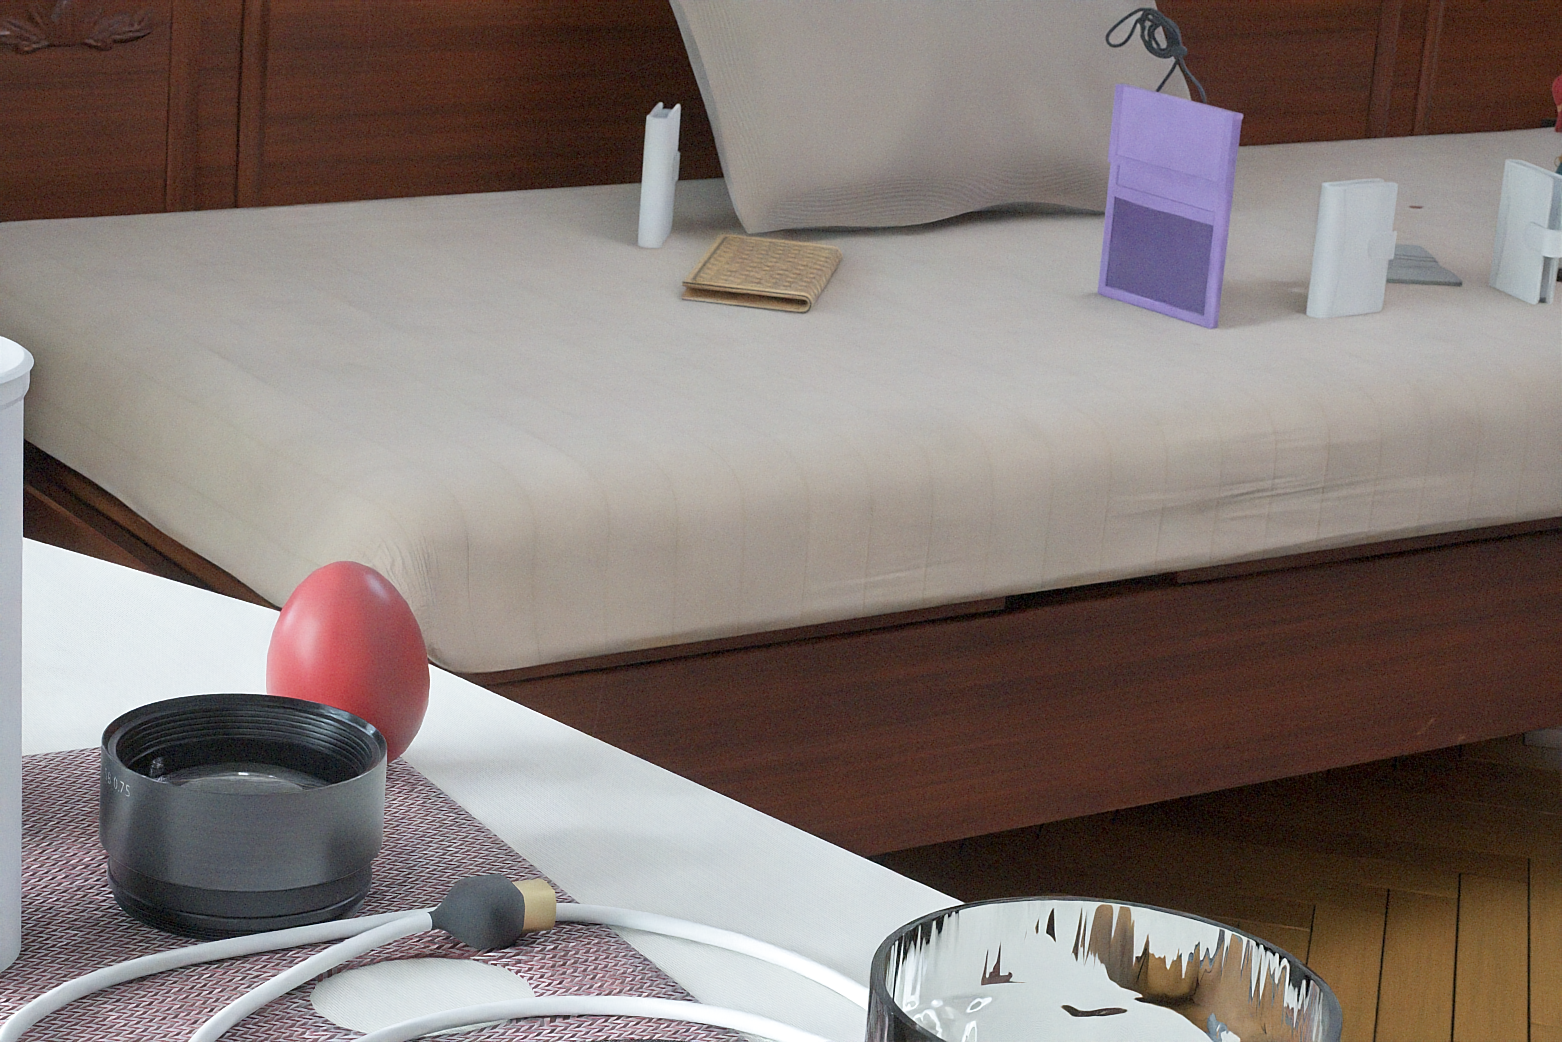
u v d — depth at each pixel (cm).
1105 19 327.8
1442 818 338.1
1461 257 326.2
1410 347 292.0
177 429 254.9
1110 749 275.7
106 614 104.9
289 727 88.3
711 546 246.3
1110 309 296.9
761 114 306.2
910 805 266.1
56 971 81.8
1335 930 311.0
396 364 263.8
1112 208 298.7
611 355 270.9
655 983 83.7
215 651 102.7
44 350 272.3
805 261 297.7
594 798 94.4
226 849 82.8
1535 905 319.7
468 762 96.1
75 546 266.5
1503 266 314.3
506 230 306.6
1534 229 309.6
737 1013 81.5
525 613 239.6
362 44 314.4
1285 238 328.0
